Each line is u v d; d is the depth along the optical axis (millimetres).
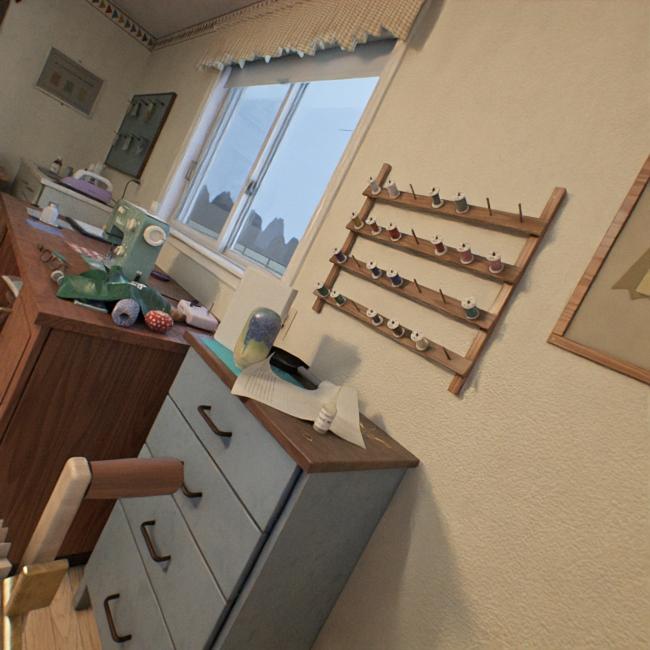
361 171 1285
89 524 1115
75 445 1001
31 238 1371
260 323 857
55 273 1044
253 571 673
